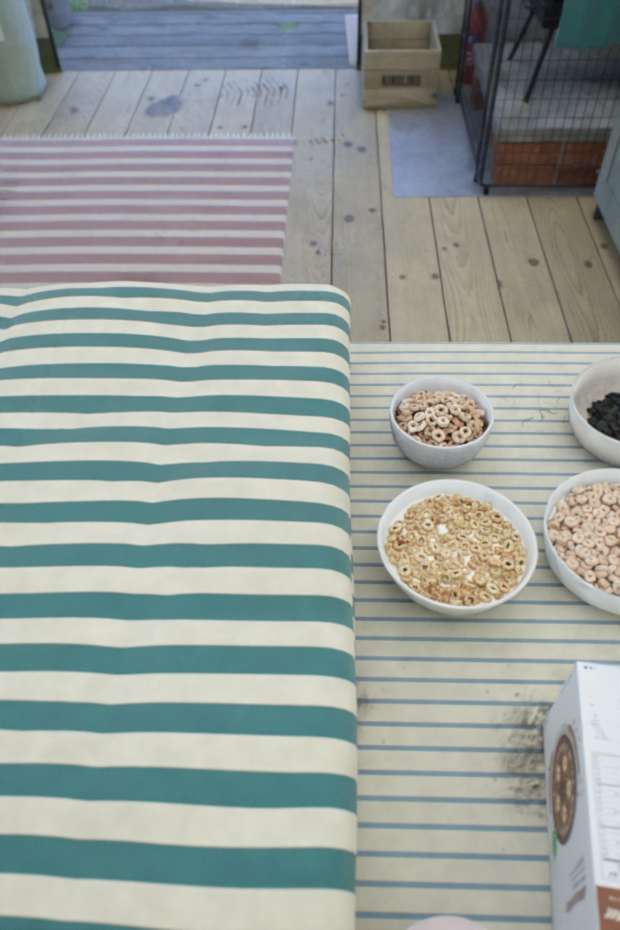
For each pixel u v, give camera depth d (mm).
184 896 495
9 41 2697
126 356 858
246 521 694
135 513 711
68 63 3115
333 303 918
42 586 656
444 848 617
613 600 719
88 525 699
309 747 558
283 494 713
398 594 780
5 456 759
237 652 609
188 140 2617
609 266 2077
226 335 883
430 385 911
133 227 2246
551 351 1030
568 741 585
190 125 2708
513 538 763
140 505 717
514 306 1964
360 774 658
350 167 2479
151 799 533
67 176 2462
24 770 549
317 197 2354
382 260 2116
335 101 2824
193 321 908
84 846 521
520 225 2224
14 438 777
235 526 691
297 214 2289
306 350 857
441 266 2091
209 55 3144
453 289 2018
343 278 2062
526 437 924
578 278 2041
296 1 3607
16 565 668
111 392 822
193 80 2975
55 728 572
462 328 1907
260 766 547
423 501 796
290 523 691
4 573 663
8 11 2644
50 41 2959
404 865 609
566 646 736
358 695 707
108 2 3647
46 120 2758
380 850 617
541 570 797
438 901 592
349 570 680
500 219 2249
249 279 2057
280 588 651
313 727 567
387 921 583
